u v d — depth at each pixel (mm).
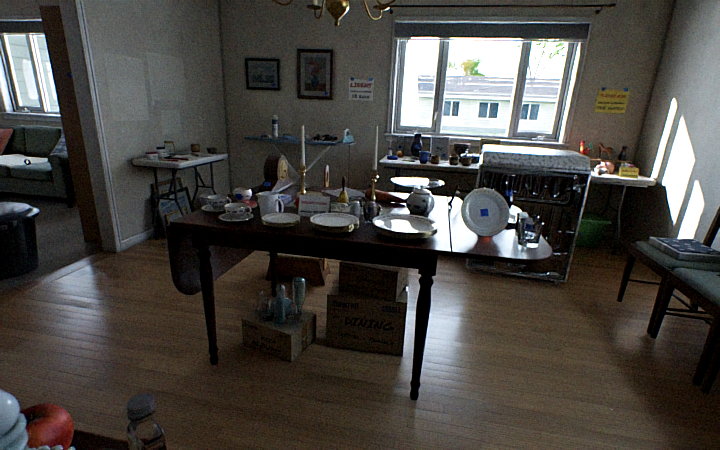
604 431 1589
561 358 2057
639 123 3784
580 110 3850
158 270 2898
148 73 3335
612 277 3140
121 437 1460
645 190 3617
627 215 3901
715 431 1615
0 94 5117
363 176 4489
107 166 3001
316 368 1893
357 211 1724
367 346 2028
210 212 1730
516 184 2826
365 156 4414
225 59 4398
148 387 1719
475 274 3080
